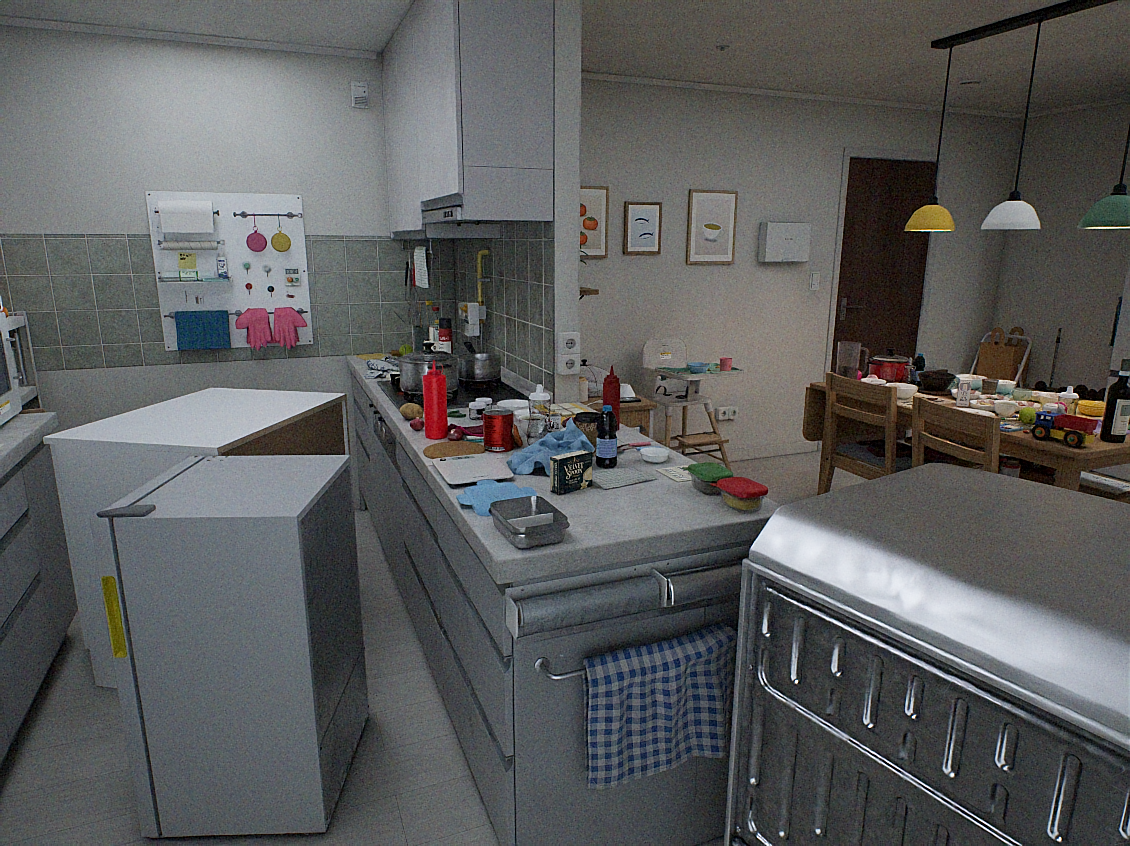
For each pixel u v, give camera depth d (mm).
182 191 3413
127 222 3359
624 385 3117
